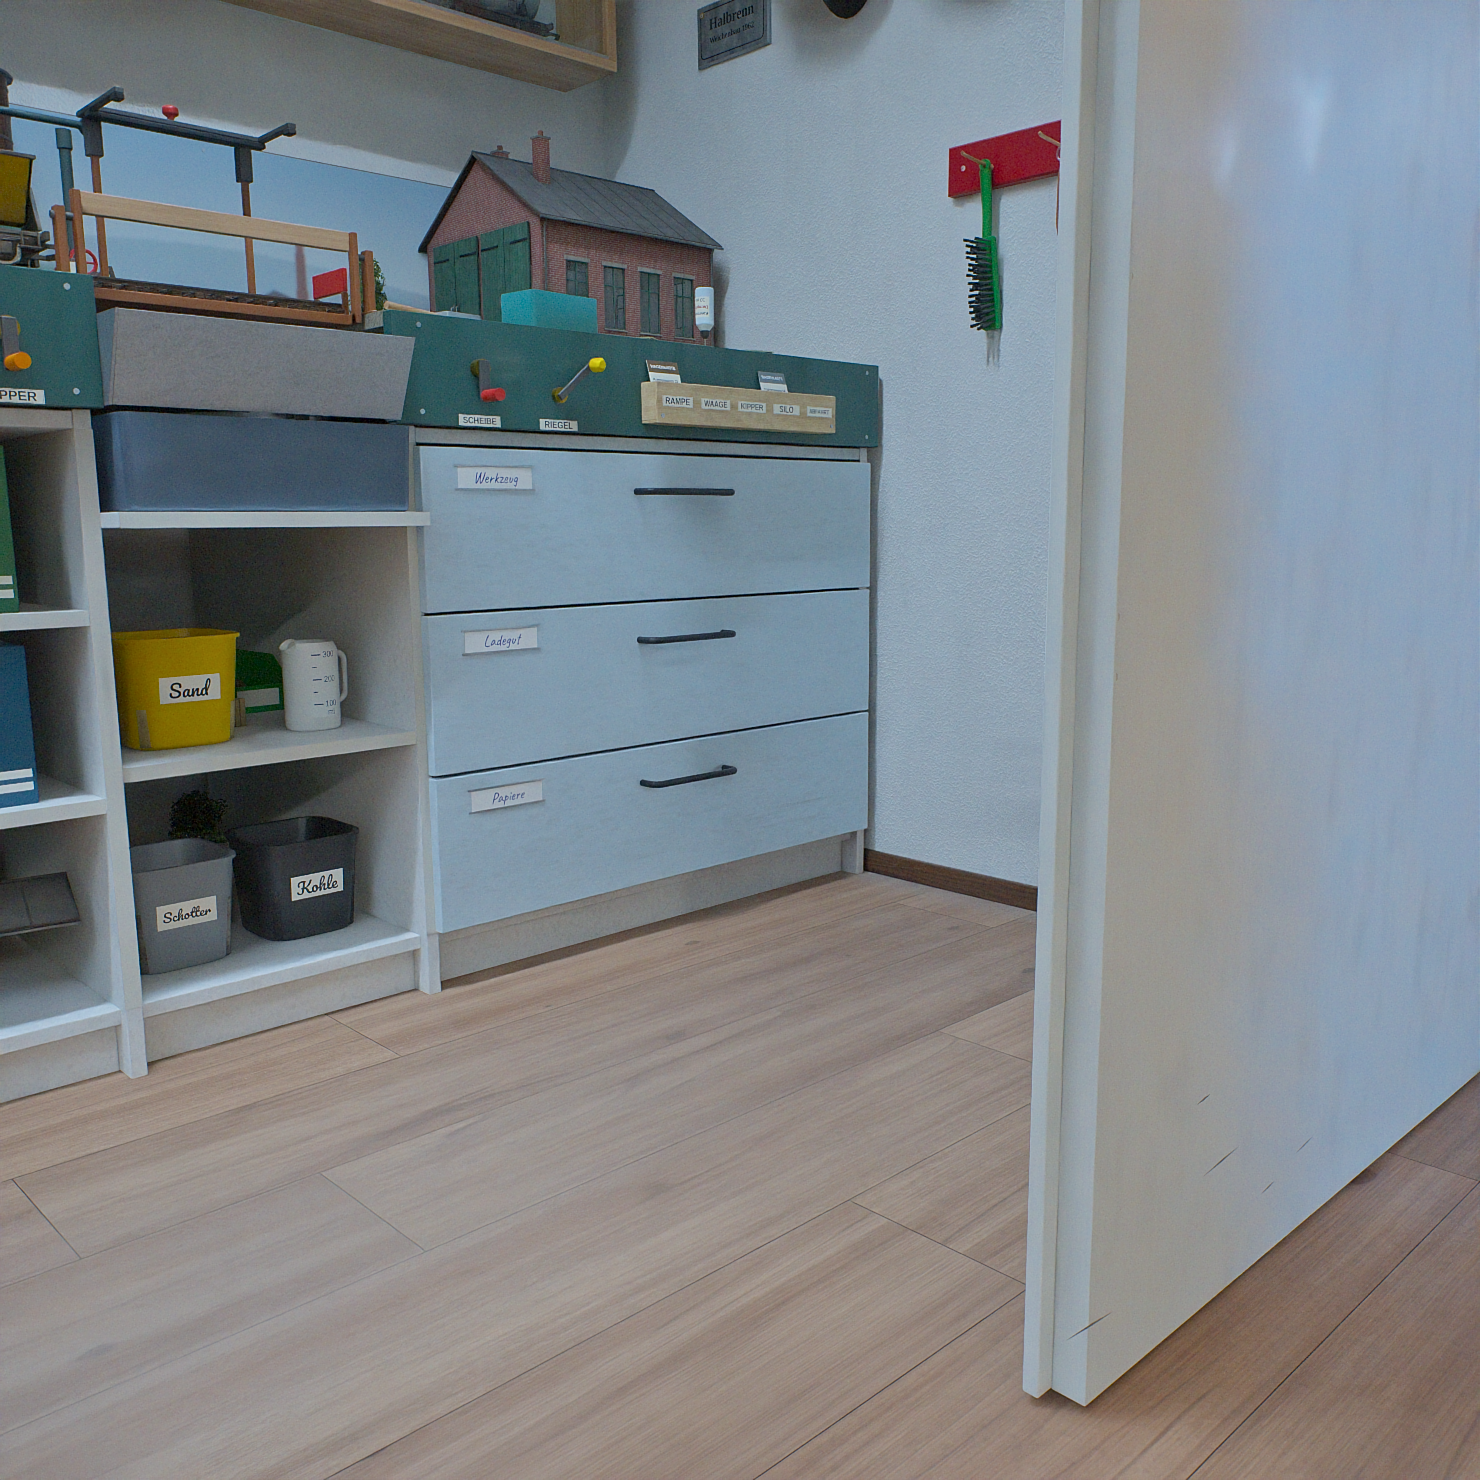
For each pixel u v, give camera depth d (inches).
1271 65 34.00
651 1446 34.40
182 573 83.42
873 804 90.09
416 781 65.89
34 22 74.29
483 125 94.41
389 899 69.41
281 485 57.32
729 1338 38.93
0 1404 36.25
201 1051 60.52
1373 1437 34.52
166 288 57.74
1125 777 33.02
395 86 89.50
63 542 55.45
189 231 81.14
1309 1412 35.51
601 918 76.66
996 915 80.37
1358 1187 47.41
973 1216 45.64
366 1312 40.36
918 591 85.09
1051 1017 33.92
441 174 92.59
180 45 79.75
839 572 84.24
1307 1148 44.09
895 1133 51.87
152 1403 36.24
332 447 58.65
